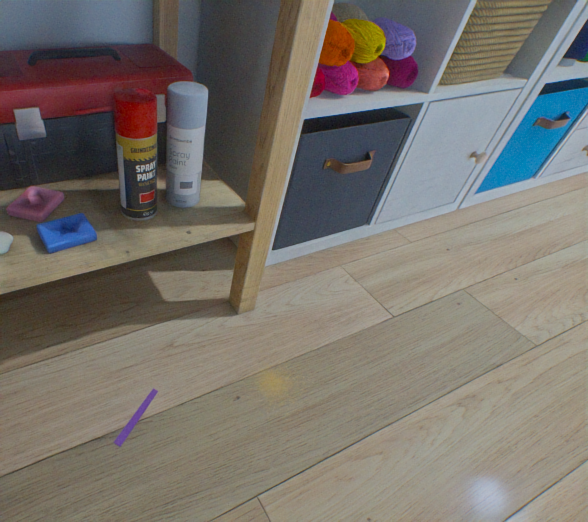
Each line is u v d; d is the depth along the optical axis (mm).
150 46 832
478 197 1285
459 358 843
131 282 938
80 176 779
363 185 986
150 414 705
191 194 720
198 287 942
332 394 759
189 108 611
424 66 861
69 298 889
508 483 662
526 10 859
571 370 842
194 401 729
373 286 987
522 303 980
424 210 1193
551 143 1281
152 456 652
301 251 1039
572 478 677
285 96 565
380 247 1104
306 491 630
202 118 634
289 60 532
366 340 861
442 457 685
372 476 654
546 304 983
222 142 985
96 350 794
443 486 651
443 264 1069
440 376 806
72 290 907
